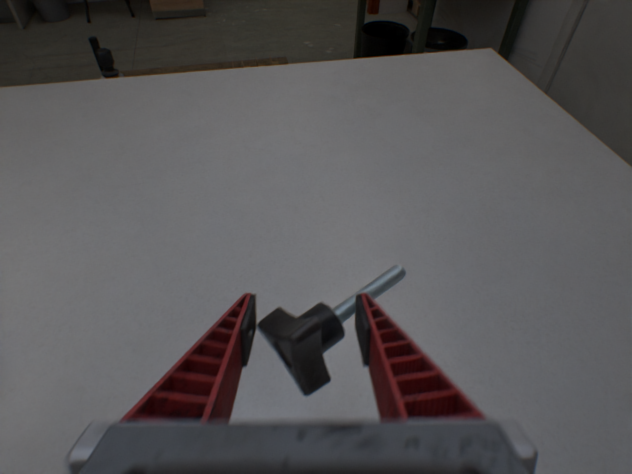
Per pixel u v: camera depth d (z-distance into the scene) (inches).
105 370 19.85
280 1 142.50
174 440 2.90
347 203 28.22
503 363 20.44
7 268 23.95
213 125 34.50
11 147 31.96
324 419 18.47
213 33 122.81
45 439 17.71
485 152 32.53
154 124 34.46
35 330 21.25
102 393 19.10
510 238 26.23
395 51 92.50
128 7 128.49
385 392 4.99
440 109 36.86
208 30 124.29
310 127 34.53
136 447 2.84
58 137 32.97
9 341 20.80
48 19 125.69
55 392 19.09
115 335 21.13
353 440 2.92
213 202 28.07
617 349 21.05
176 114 35.58
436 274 24.17
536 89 39.70
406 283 23.69
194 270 24.08
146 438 2.92
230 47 116.30
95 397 18.97
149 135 33.36
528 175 30.64
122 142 32.64
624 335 21.61
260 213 27.41
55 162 30.77
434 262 24.79
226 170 30.45
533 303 22.89
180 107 36.37
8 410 18.50
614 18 57.62
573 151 32.82
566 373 20.13
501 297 23.13
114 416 18.41
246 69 41.53
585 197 29.05
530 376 20.00
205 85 39.15
